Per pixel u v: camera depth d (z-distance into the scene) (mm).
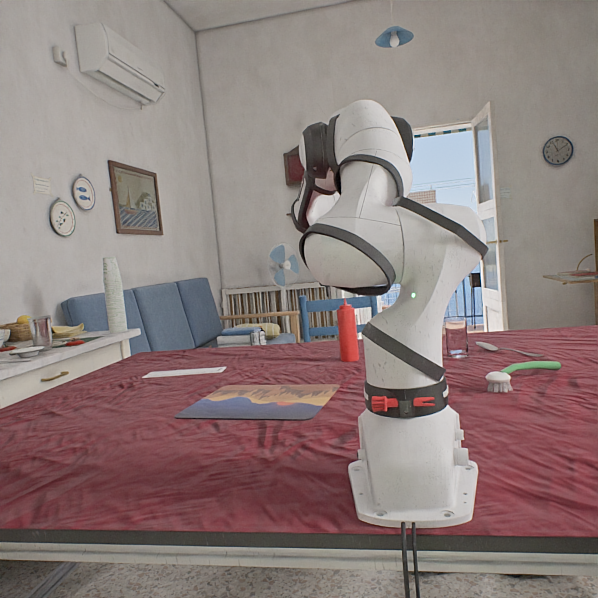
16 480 846
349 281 685
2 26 2484
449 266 669
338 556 619
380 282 695
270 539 614
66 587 1736
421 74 4522
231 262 5052
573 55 4269
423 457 623
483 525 585
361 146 763
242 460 841
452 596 1517
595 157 4314
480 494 657
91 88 3169
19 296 2464
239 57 4828
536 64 4331
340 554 618
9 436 1091
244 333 3603
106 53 3021
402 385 678
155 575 1757
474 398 1056
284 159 4753
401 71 4552
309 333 2309
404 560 546
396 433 653
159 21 4162
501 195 4491
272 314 4359
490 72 4409
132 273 3479
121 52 3179
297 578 1669
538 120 4372
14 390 1622
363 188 704
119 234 3357
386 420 674
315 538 603
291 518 641
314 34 4670
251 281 5030
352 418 1001
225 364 1647
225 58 4856
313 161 918
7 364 1636
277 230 4926
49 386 1777
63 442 1018
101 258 3142
